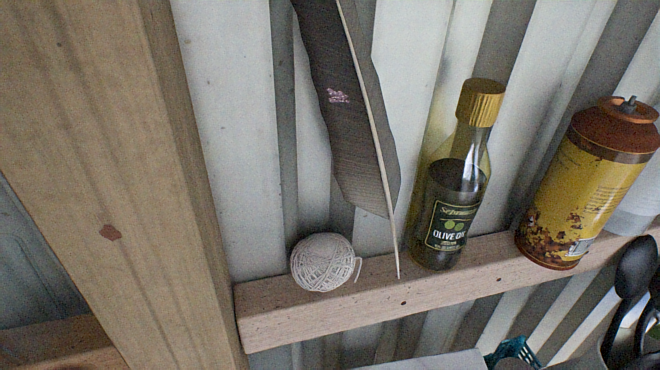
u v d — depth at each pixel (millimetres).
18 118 136
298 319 361
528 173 431
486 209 410
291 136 305
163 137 155
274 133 278
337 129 275
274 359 486
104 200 166
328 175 351
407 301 398
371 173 300
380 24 249
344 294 362
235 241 336
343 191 306
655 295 506
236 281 370
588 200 337
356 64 251
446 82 322
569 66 349
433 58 276
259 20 227
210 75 239
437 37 266
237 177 293
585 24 294
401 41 261
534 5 272
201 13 216
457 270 392
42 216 162
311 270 337
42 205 159
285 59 260
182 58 228
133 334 228
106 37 127
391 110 294
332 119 270
